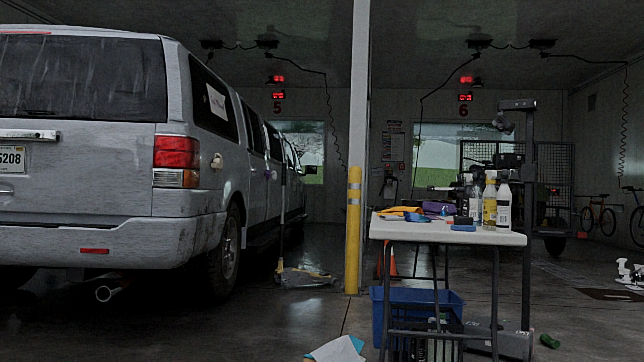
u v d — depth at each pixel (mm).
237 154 3576
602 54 8411
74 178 2368
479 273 5092
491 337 1833
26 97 2411
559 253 6811
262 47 8362
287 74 10692
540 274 5185
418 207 2614
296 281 4006
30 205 2370
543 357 2486
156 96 2436
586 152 10154
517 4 6354
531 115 2454
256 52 9039
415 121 11732
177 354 2344
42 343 2435
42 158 2369
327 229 10106
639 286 4609
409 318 2425
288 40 8239
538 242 8841
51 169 2368
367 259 5849
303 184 9600
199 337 2617
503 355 2392
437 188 2656
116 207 2375
